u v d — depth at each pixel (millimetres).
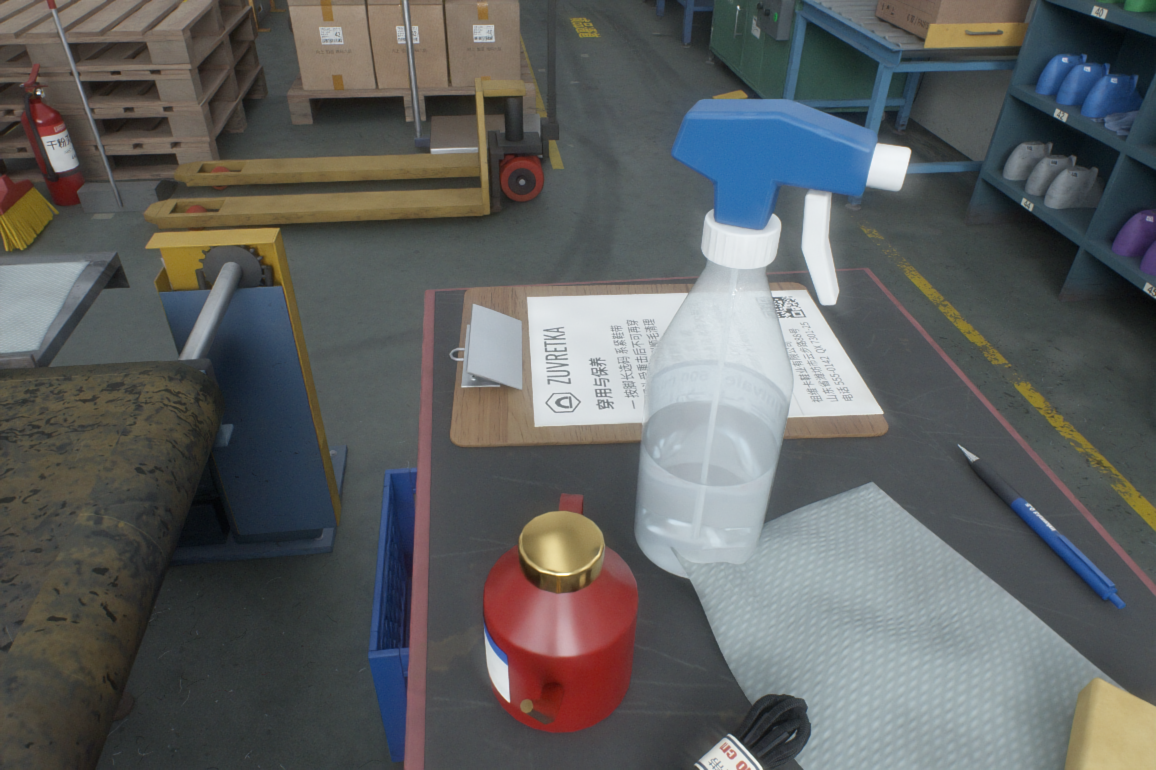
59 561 690
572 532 364
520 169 3090
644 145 3717
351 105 4147
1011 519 509
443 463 545
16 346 956
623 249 2844
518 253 2808
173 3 3398
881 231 2994
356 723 1370
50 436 823
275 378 1342
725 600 440
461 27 3779
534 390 608
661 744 384
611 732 389
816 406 596
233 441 1409
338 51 3775
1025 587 465
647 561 477
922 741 386
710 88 4483
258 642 1499
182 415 885
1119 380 2228
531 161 3074
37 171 3311
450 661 420
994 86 3436
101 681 642
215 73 3569
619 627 362
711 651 427
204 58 3290
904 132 3892
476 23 3777
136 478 788
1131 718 371
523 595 361
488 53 3863
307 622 1537
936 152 3692
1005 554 485
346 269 2696
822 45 3669
